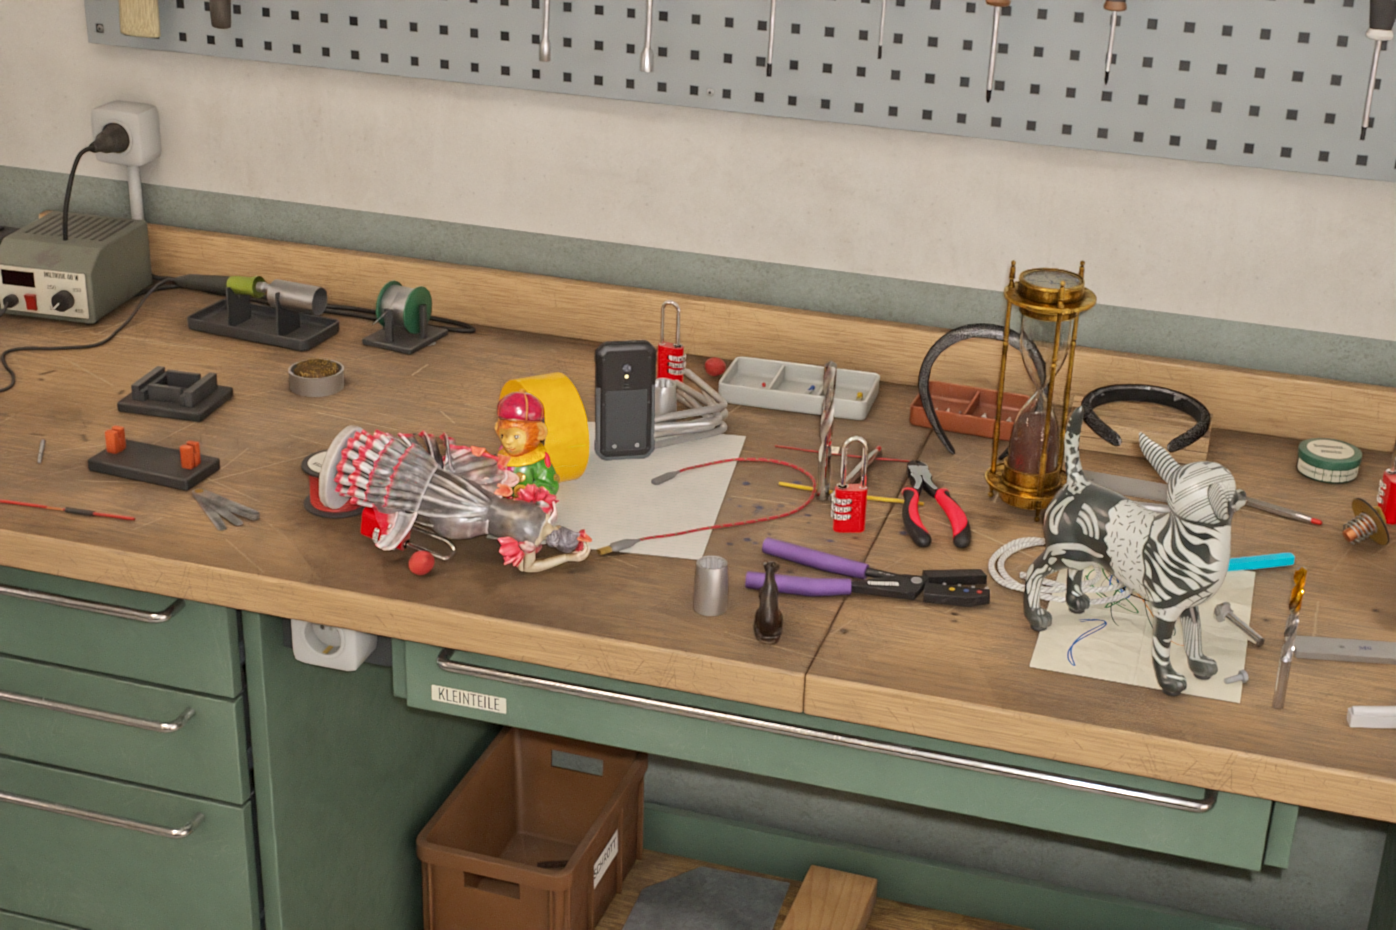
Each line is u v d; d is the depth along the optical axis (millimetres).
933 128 2177
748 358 2305
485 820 2555
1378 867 2399
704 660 1725
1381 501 2016
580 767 2692
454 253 2441
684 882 2588
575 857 2348
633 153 2320
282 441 2109
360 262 2455
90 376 2256
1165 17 2059
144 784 2047
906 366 2296
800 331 2318
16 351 2318
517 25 2272
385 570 1851
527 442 1880
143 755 2022
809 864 2585
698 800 2655
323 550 1884
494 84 2309
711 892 2570
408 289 2359
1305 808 2397
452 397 2233
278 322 2361
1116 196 2174
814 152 2255
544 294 2397
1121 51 2086
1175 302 2201
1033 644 1761
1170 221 2167
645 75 2251
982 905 2531
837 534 1948
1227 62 2059
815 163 2260
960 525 1942
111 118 2455
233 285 2381
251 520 1937
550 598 1811
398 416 2179
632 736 1834
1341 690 1704
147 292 2432
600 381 2043
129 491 1987
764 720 1743
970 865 2569
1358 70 2024
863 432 2178
